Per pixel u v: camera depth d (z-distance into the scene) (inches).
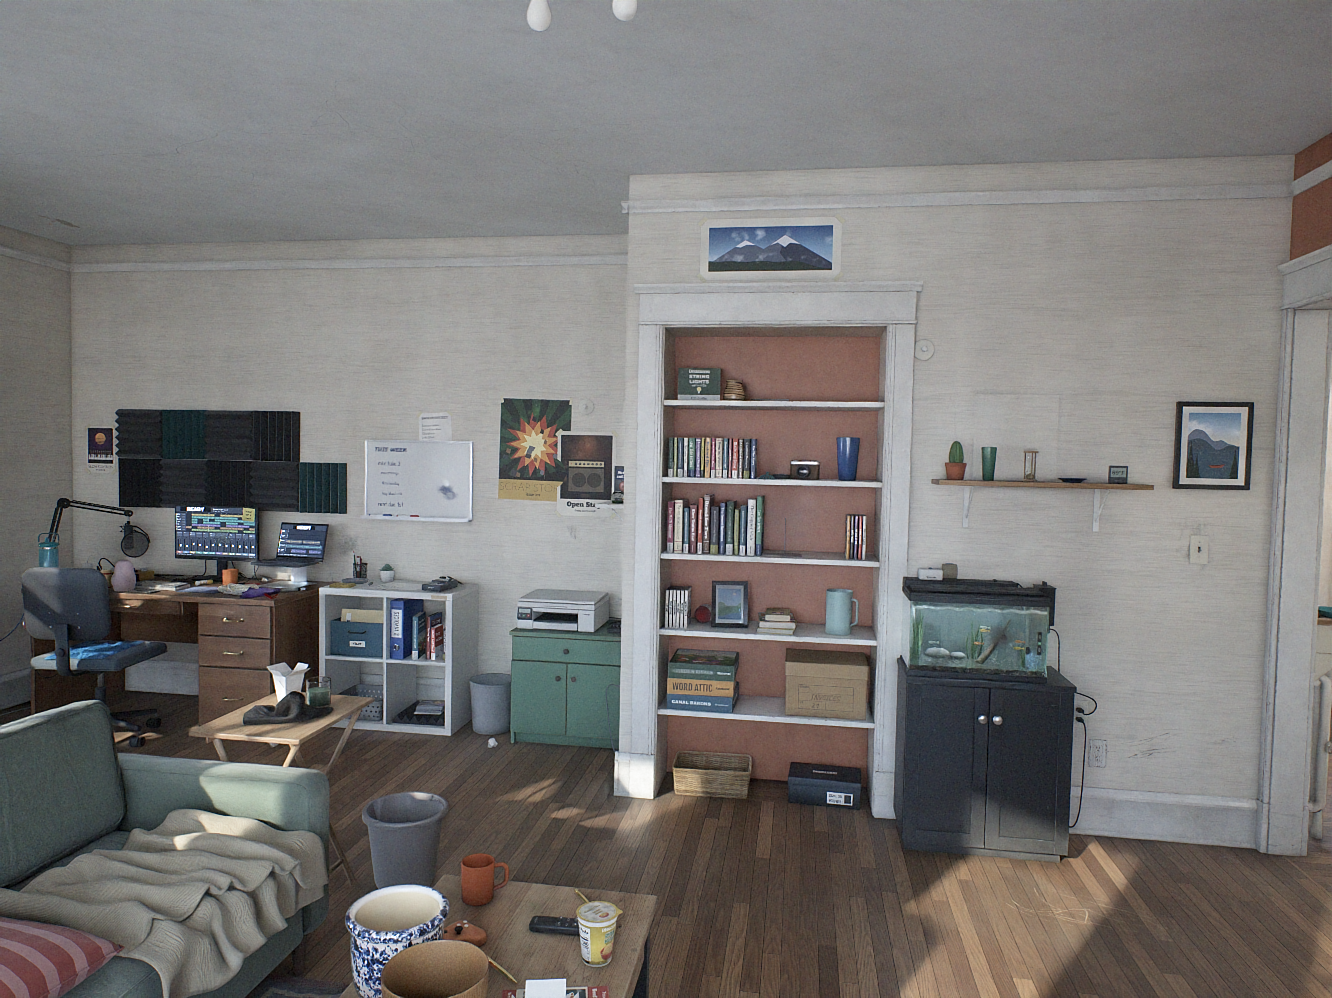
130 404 214.05
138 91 120.09
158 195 170.18
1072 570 143.11
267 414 207.59
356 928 65.81
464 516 201.08
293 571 203.24
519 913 82.70
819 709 152.08
